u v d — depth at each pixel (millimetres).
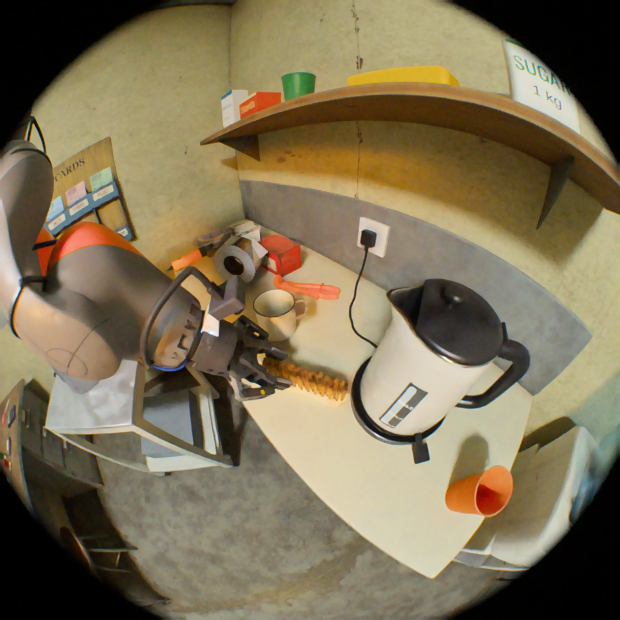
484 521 176
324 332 454
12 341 291
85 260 104
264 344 324
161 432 422
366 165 417
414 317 277
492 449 222
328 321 478
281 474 871
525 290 247
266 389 272
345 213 531
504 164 186
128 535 362
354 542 560
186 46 250
